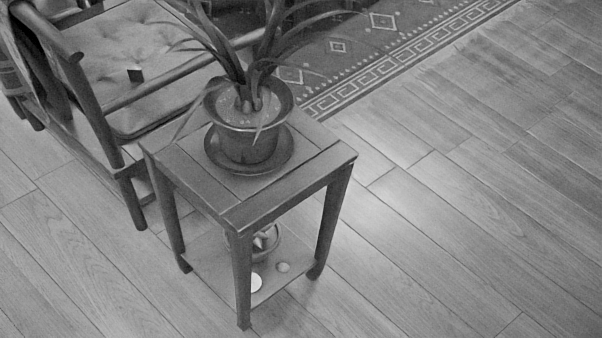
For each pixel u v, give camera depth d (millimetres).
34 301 1851
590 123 2356
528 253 2030
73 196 2057
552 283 1975
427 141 2267
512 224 2088
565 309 1928
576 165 2241
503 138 2293
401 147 2244
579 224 2103
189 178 1227
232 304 1715
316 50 2487
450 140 2275
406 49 2517
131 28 1895
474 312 1906
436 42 2549
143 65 1824
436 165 2208
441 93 2401
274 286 1750
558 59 2538
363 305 1898
